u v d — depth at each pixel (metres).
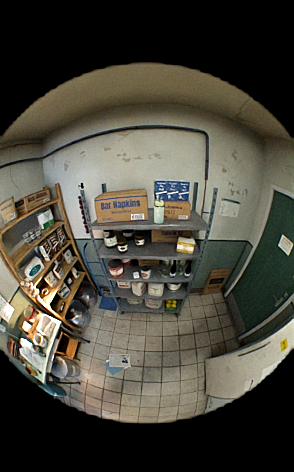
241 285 1.382
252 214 1.106
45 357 0.392
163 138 0.803
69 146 0.811
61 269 1.219
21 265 0.766
